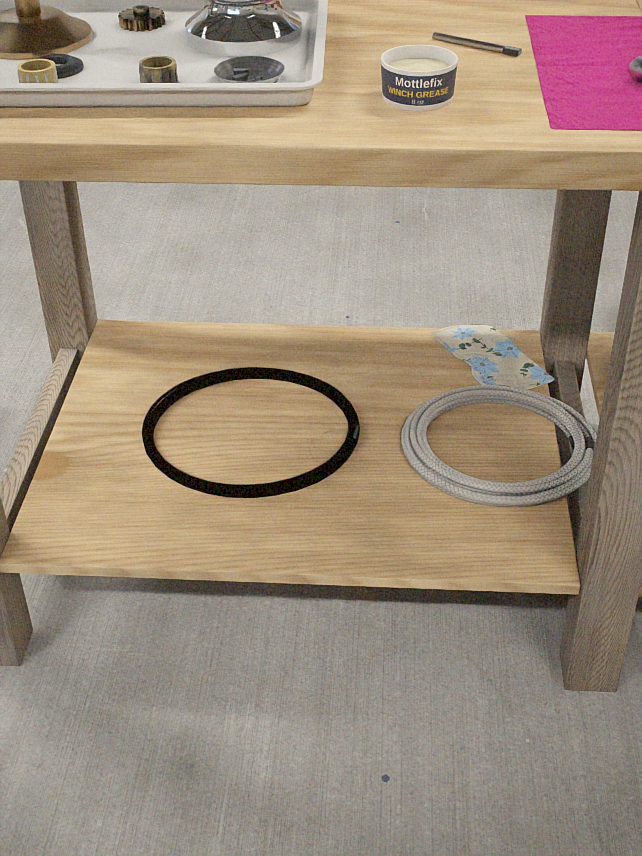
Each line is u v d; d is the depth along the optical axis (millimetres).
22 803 1602
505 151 1178
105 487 1804
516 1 1560
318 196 3095
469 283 2718
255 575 1652
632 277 1341
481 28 1474
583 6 1539
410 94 1250
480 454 1857
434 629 1849
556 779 1621
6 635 1754
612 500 1507
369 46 1427
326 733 1690
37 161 1220
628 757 1649
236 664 1797
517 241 2879
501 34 1455
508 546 1685
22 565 1671
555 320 2053
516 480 1804
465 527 1719
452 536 1704
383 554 1675
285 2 1524
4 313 2640
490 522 1727
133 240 2912
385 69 1254
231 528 1725
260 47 1388
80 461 1857
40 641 1841
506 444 1877
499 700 1734
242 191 3126
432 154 1185
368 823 1569
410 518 1737
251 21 1389
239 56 1391
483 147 1181
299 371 2052
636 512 1517
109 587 1935
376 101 1284
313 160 1198
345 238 2904
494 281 2724
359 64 1377
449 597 1905
